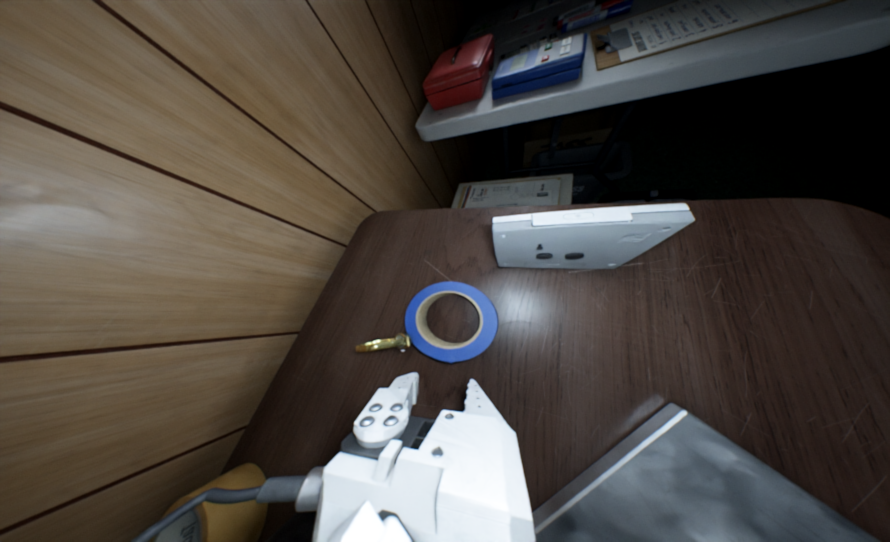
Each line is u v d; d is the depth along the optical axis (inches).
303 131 11.20
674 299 6.65
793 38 9.68
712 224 7.27
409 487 2.11
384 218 14.23
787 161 30.22
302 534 6.27
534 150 37.57
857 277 5.52
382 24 15.14
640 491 4.78
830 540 3.78
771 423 4.92
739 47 10.51
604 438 5.75
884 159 26.52
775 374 5.24
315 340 11.18
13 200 5.14
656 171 36.57
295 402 9.78
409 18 17.78
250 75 8.86
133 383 7.25
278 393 10.38
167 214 7.38
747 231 6.82
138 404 7.42
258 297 10.41
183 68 7.26
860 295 5.36
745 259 6.51
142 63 6.48
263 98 9.39
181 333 8.13
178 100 7.22
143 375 7.42
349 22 12.71
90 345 6.39
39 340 5.68
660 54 12.31
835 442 4.52
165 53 6.88
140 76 6.48
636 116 43.98
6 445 5.49
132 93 6.40
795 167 29.52
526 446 6.23
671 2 14.24
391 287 11.07
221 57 8.01
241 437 9.92
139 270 7.01
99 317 6.45
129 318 6.97
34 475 5.89
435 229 11.98
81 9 5.53
